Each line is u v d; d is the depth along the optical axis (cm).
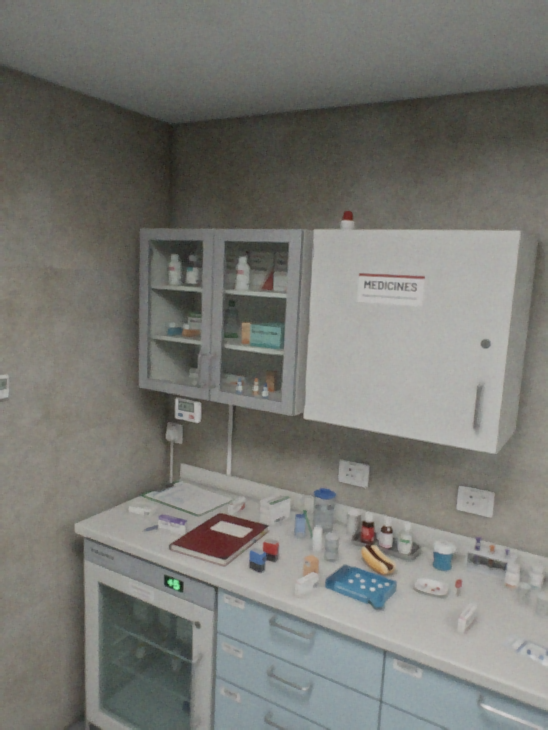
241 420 244.6
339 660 165.2
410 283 168.7
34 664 218.2
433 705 152.3
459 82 175.5
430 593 176.2
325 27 140.5
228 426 246.7
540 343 182.9
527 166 178.8
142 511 223.0
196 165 240.6
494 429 161.8
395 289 171.2
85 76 186.2
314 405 189.5
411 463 209.1
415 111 193.6
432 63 160.9
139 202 234.4
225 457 251.2
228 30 144.9
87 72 182.2
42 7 136.6
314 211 216.4
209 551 192.3
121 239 228.7
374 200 204.3
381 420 178.4
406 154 196.8
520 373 182.3
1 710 208.1
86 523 214.1
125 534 206.8
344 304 180.0
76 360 217.3
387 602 171.5
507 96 179.2
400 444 210.3
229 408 245.2
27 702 217.6
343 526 221.6
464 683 147.2
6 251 187.8
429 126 191.9
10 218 187.6
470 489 198.4
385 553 200.8
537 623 164.5
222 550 193.4
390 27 138.8
